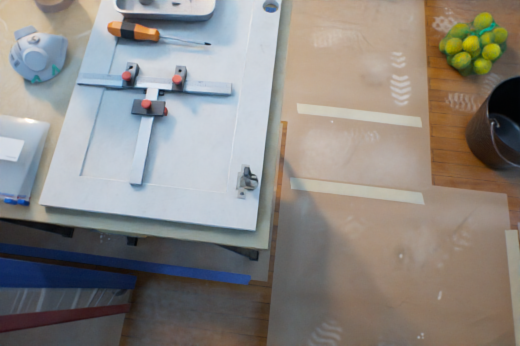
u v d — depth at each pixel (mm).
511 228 1420
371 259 1387
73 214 642
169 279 1373
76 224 636
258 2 762
